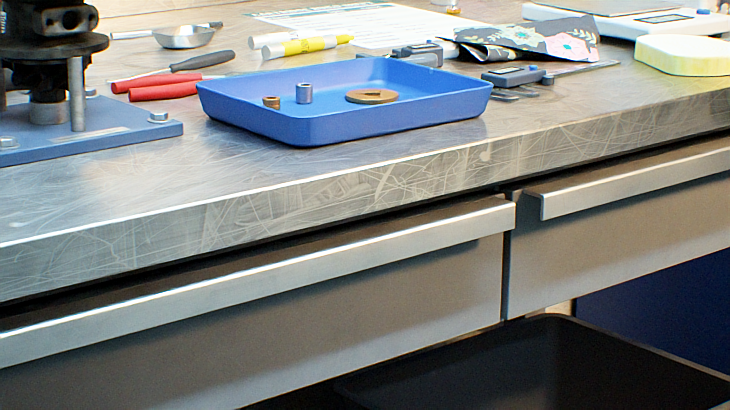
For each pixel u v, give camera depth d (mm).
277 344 1143
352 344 1196
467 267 1266
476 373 2106
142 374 1064
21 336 959
